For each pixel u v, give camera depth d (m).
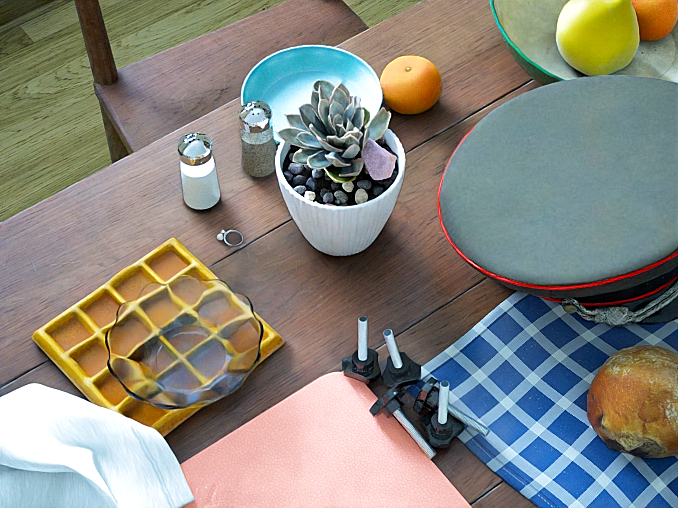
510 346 1.149
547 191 1.147
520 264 1.095
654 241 1.060
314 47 1.353
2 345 1.155
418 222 1.238
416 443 1.087
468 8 1.424
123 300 1.163
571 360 1.140
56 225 1.239
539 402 1.114
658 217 1.077
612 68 1.327
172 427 1.092
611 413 1.061
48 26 2.499
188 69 1.790
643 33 1.358
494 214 1.148
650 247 1.057
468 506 1.051
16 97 2.382
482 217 1.148
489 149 1.201
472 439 1.091
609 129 1.169
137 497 1.051
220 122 1.321
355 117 1.158
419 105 1.300
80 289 1.192
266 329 1.142
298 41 1.823
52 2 2.522
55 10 2.527
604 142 1.161
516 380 1.128
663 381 1.053
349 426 1.098
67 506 1.049
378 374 1.117
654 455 1.070
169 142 1.304
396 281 1.196
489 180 1.176
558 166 1.163
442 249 1.218
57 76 2.415
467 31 1.401
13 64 2.435
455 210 1.161
